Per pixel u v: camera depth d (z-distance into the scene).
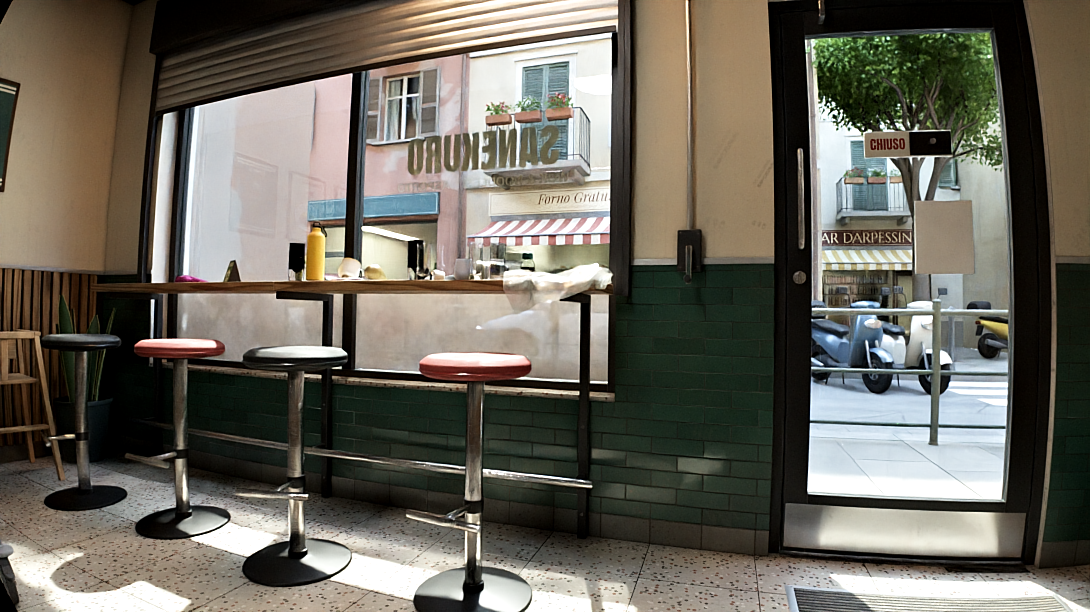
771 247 1.973
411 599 1.609
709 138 2.051
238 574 1.679
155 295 2.872
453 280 1.953
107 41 3.029
